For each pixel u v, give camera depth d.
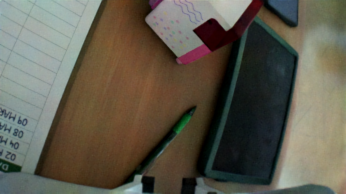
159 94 0.317
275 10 0.470
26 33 0.245
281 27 0.491
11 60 0.232
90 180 0.248
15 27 0.240
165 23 0.300
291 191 0.127
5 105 0.219
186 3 0.262
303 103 1.905
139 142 0.289
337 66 2.444
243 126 0.366
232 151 0.345
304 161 1.824
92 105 0.270
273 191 0.132
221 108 0.352
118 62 0.297
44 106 0.240
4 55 0.229
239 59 0.381
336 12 2.654
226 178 0.328
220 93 0.369
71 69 0.263
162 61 0.328
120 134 0.280
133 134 0.288
